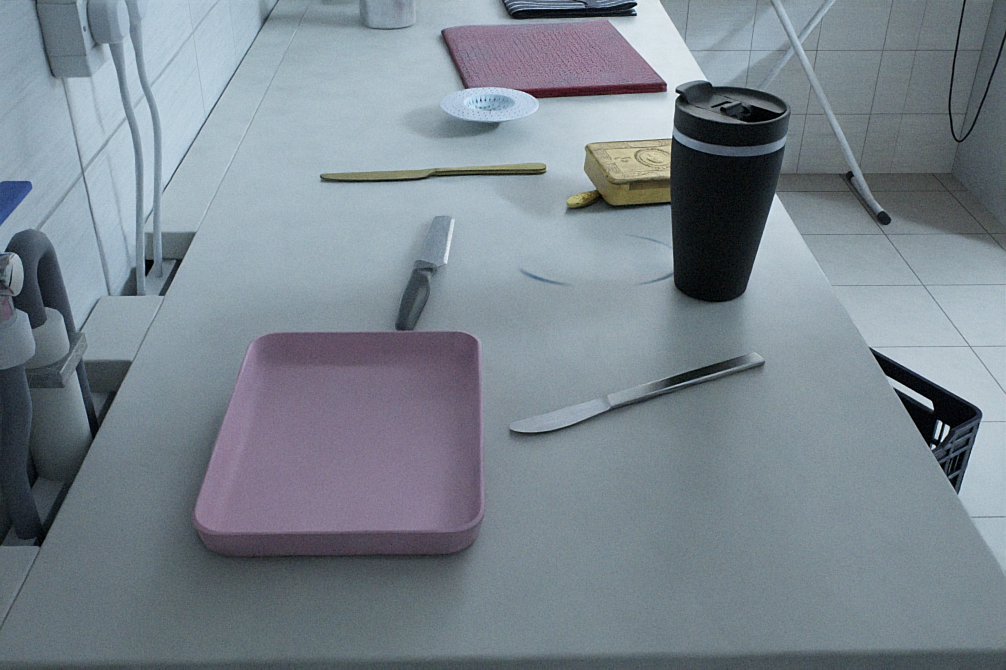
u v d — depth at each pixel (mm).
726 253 842
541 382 773
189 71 1170
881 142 3340
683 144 811
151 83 1030
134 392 760
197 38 1205
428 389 760
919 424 2038
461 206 1033
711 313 859
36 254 665
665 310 863
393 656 555
